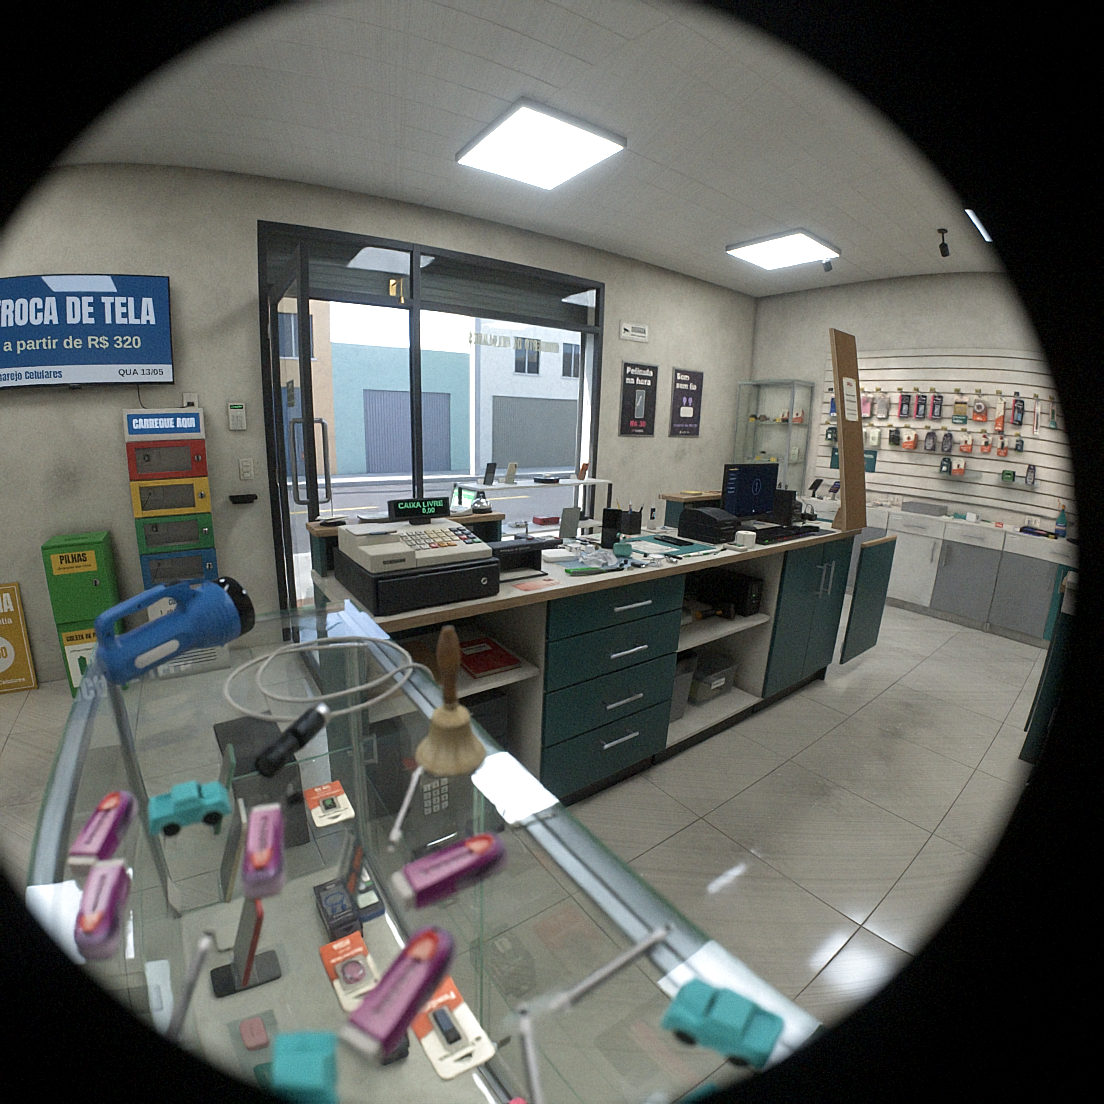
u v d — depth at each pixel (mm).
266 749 543
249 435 2862
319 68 1704
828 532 2336
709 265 4088
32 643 2459
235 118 1992
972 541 3325
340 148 2351
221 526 2881
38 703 2308
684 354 4570
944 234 2750
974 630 3352
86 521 2508
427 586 1259
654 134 2191
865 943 1171
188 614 787
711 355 4769
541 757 1627
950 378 3595
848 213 2786
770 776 1939
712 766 2020
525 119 2056
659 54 1605
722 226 3242
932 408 3727
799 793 1829
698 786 1902
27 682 2418
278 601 3139
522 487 3504
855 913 1280
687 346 4571
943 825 1567
